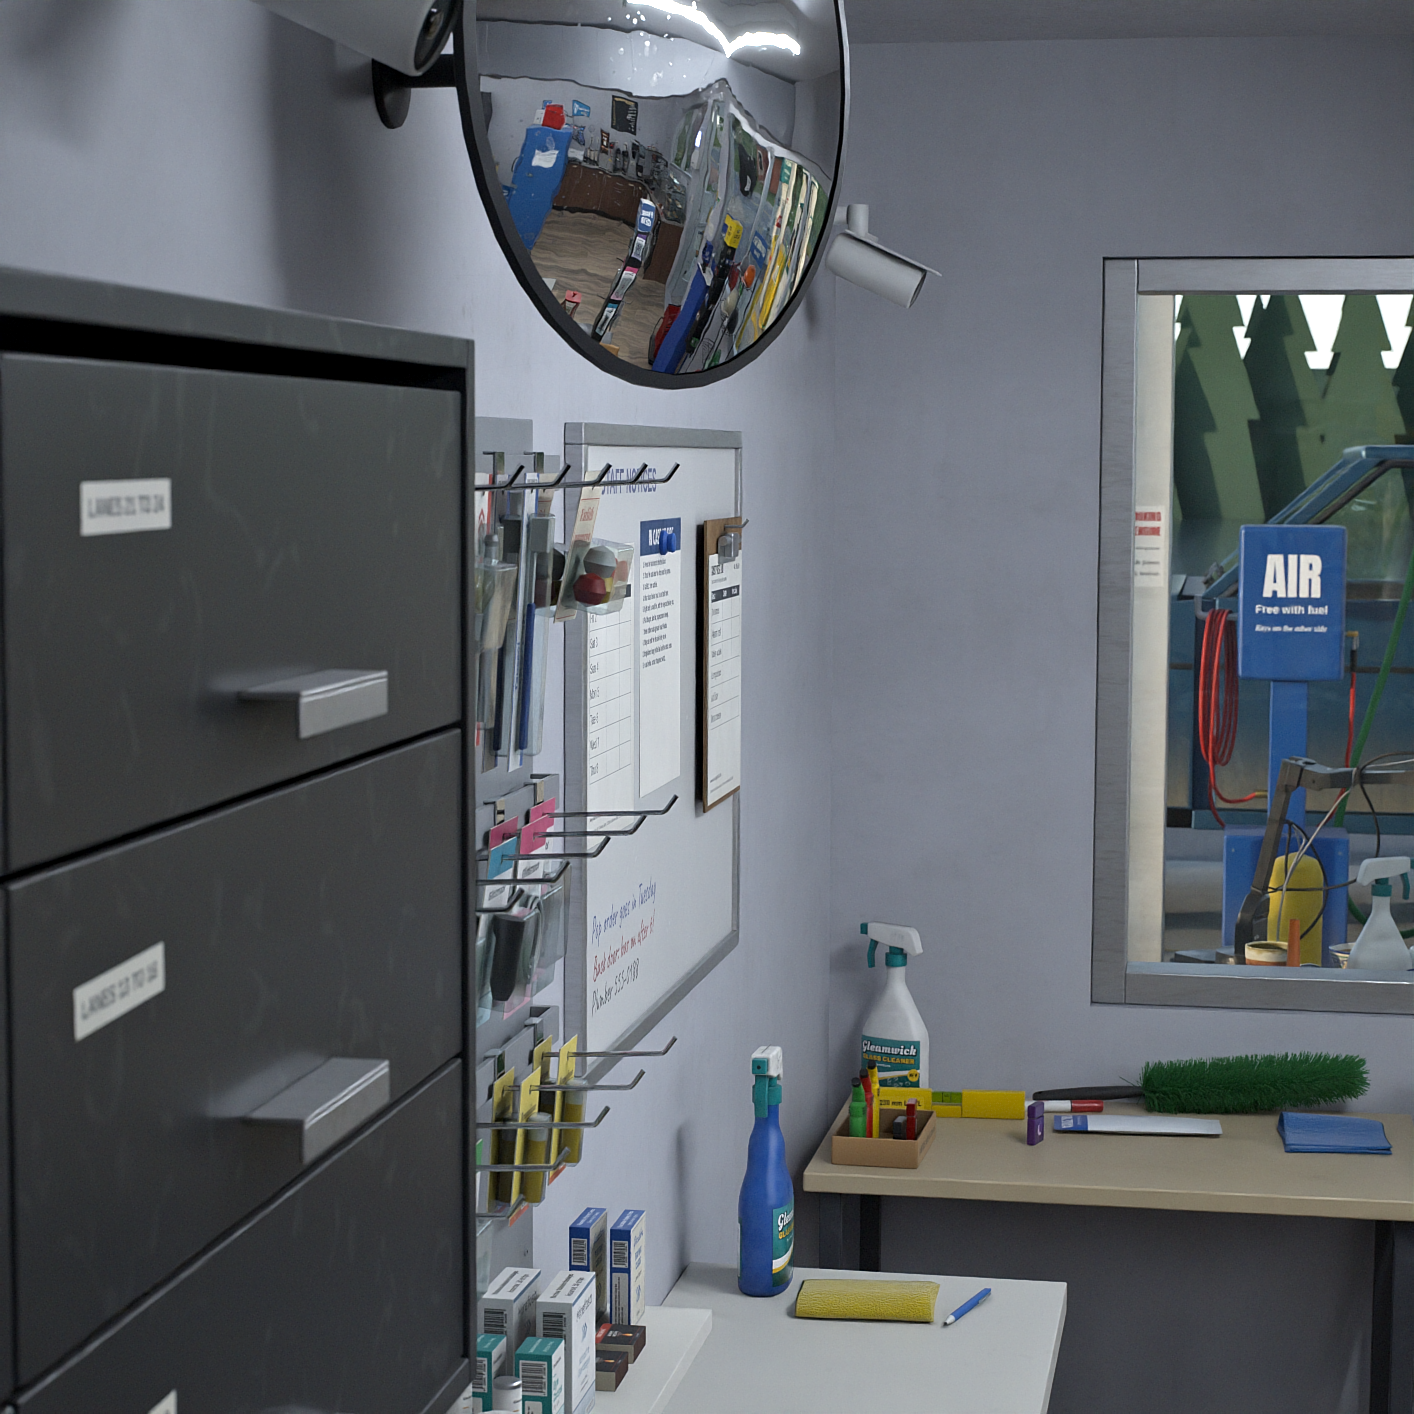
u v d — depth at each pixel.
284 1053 1.229
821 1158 3.969
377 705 1.261
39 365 0.960
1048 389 4.280
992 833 4.351
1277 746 9.283
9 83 1.397
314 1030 1.269
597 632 2.680
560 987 2.613
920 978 4.389
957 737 4.348
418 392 1.411
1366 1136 4.062
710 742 3.200
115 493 1.028
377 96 1.991
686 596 3.118
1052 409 4.281
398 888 1.395
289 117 1.814
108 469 1.022
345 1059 1.290
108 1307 1.037
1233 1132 4.131
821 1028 4.340
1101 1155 3.992
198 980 1.123
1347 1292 4.309
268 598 1.196
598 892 2.708
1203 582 11.172
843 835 4.393
